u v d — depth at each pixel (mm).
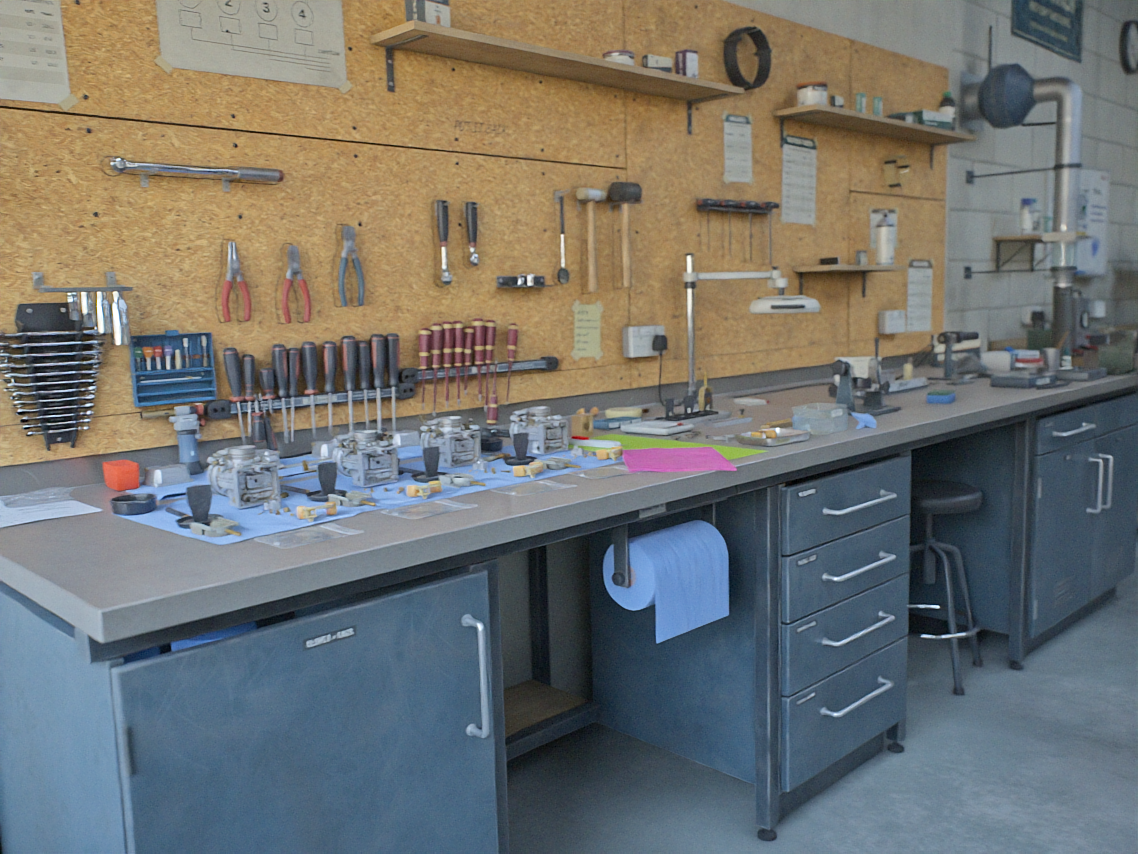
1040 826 2307
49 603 1273
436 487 1757
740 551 2284
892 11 3954
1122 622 3666
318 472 1720
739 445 2227
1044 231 4814
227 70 2060
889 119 3600
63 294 1875
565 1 2696
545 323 2735
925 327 4269
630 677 2584
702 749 2434
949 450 3362
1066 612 3429
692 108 3097
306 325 2231
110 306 1876
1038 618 3252
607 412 2751
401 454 2222
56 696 1371
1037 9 4894
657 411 2910
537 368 2697
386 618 1461
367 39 2284
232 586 1252
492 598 1631
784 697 2248
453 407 2536
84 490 1899
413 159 2395
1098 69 5535
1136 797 2424
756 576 2210
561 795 2511
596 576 2632
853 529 2381
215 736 1289
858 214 3824
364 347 2295
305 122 2192
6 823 1652
